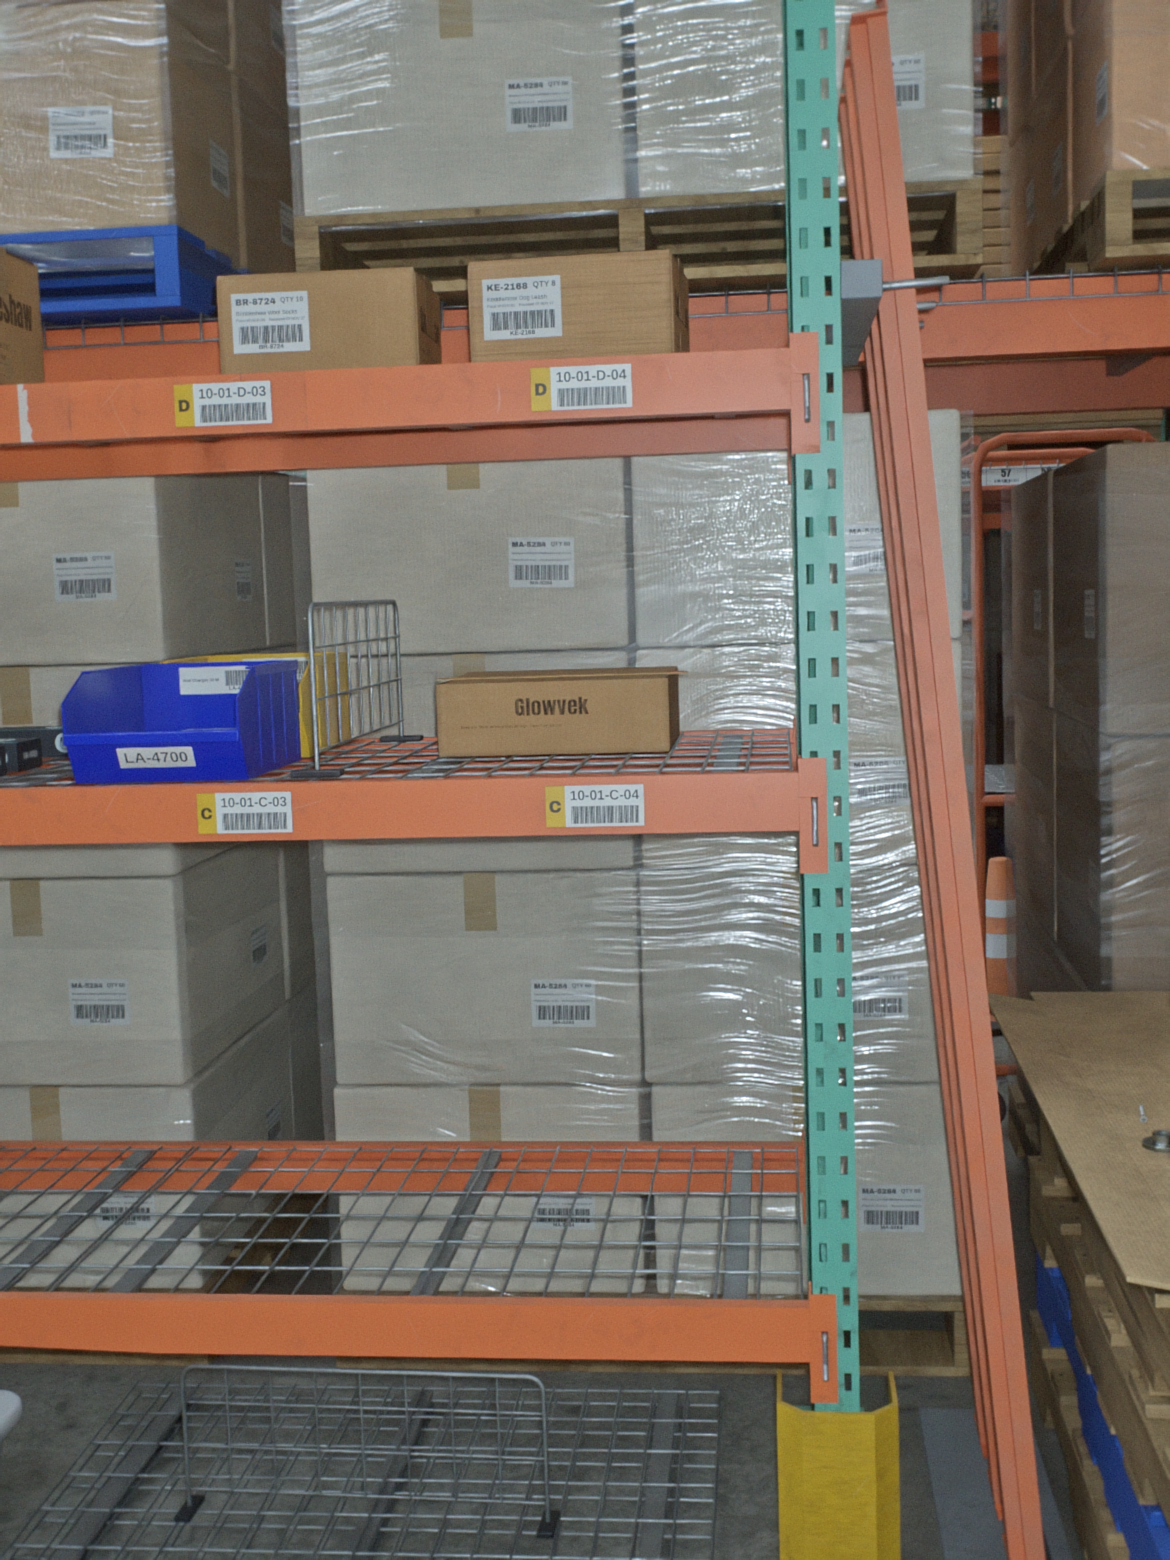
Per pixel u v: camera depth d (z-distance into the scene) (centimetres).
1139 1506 195.8
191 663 233.7
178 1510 239.6
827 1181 203.0
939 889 211.1
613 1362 285.2
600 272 226.4
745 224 283.7
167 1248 232.3
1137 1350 196.9
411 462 256.8
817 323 192.9
